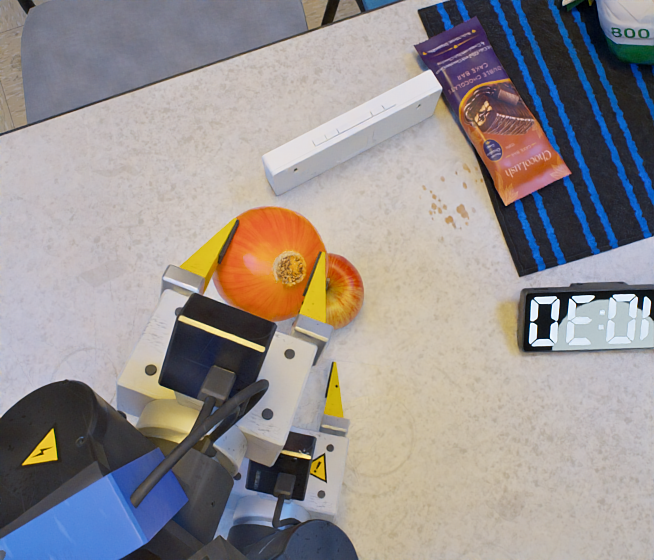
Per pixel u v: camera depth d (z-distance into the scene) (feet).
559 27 2.437
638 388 2.203
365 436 2.172
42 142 2.364
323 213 2.316
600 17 2.245
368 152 2.359
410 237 2.300
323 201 2.324
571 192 2.317
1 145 2.362
